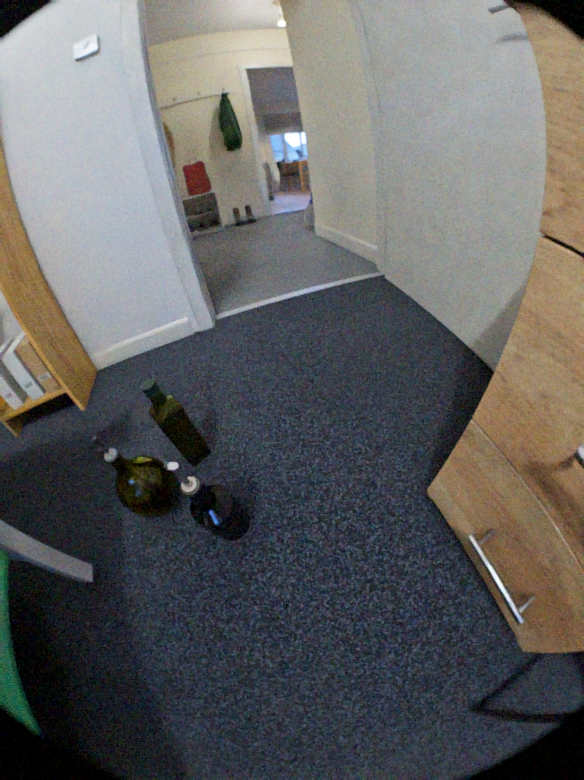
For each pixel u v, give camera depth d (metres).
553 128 0.065
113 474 0.586
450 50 0.239
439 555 0.370
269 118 4.618
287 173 5.419
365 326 0.911
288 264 1.469
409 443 0.559
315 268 1.370
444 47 0.243
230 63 1.544
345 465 0.547
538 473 0.187
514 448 0.219
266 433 0.638
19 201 0.458
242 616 0.339
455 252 0.676
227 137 2.089
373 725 0.143
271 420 0.666
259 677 0.246
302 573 0.393
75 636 0.251
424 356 0.760
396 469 0.519
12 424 0.701
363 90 0.737
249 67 1.631
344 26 0.483
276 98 4.289
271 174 5.717
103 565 0.401
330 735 0.137
